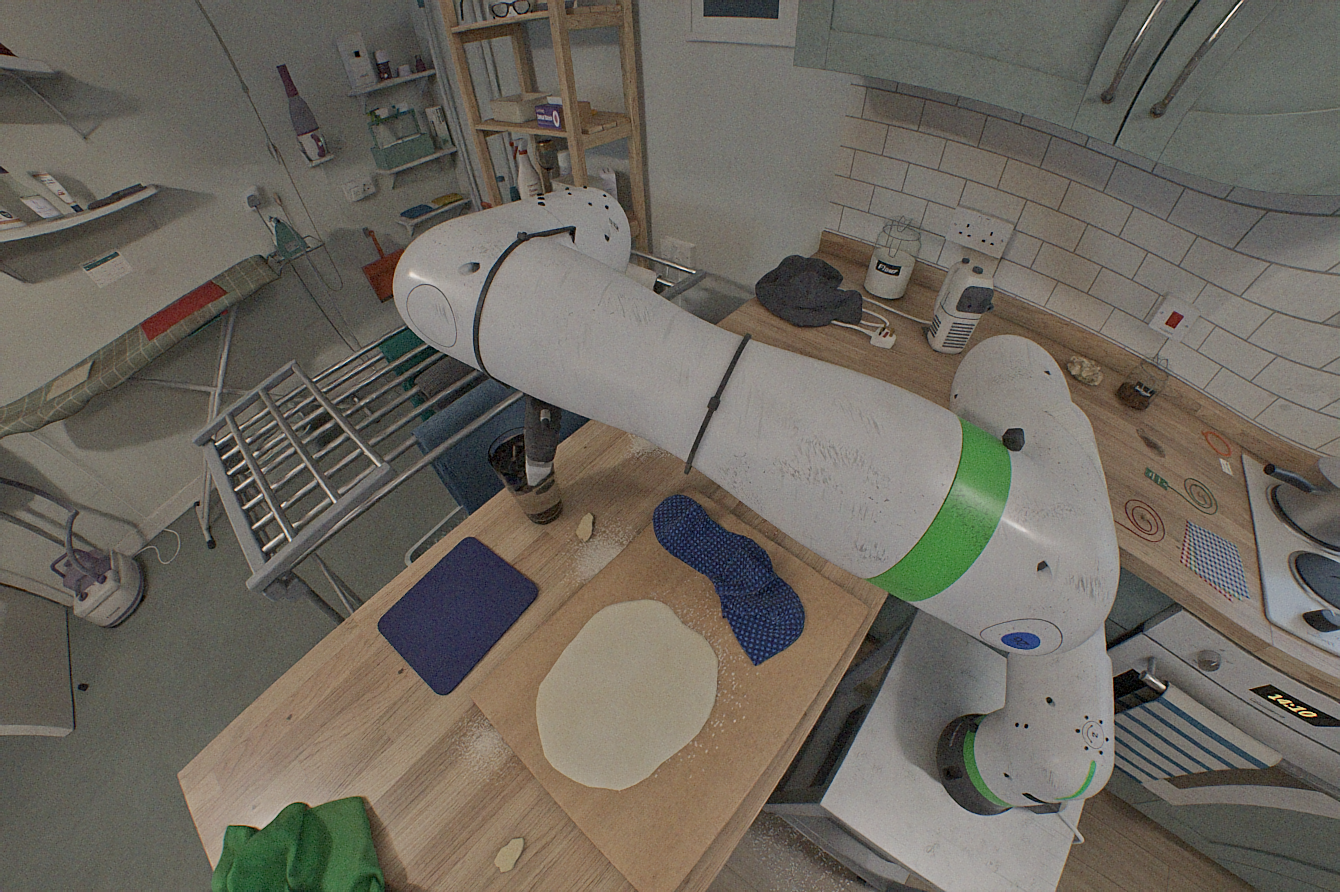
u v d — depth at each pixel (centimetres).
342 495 72.0
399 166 185.5
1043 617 22.6
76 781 111.5
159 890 95.2
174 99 114.7
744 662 54.3
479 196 221.2
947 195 96.0
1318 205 51.9
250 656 144.9
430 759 49.2
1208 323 70.9
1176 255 68.8
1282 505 63.0
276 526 181.7
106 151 108.7
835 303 101.9
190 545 176.0
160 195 126.1
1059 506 22.2
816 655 54.4
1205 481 70.5
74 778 112.0
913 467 22.4
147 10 101.9
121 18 99.8
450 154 212.2
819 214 120.8
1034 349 33.8
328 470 74.7
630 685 52.6
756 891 104.7
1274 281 58.8
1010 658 54.2
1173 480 71.0
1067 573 21.6
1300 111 37.1
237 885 34.8
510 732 49.8
